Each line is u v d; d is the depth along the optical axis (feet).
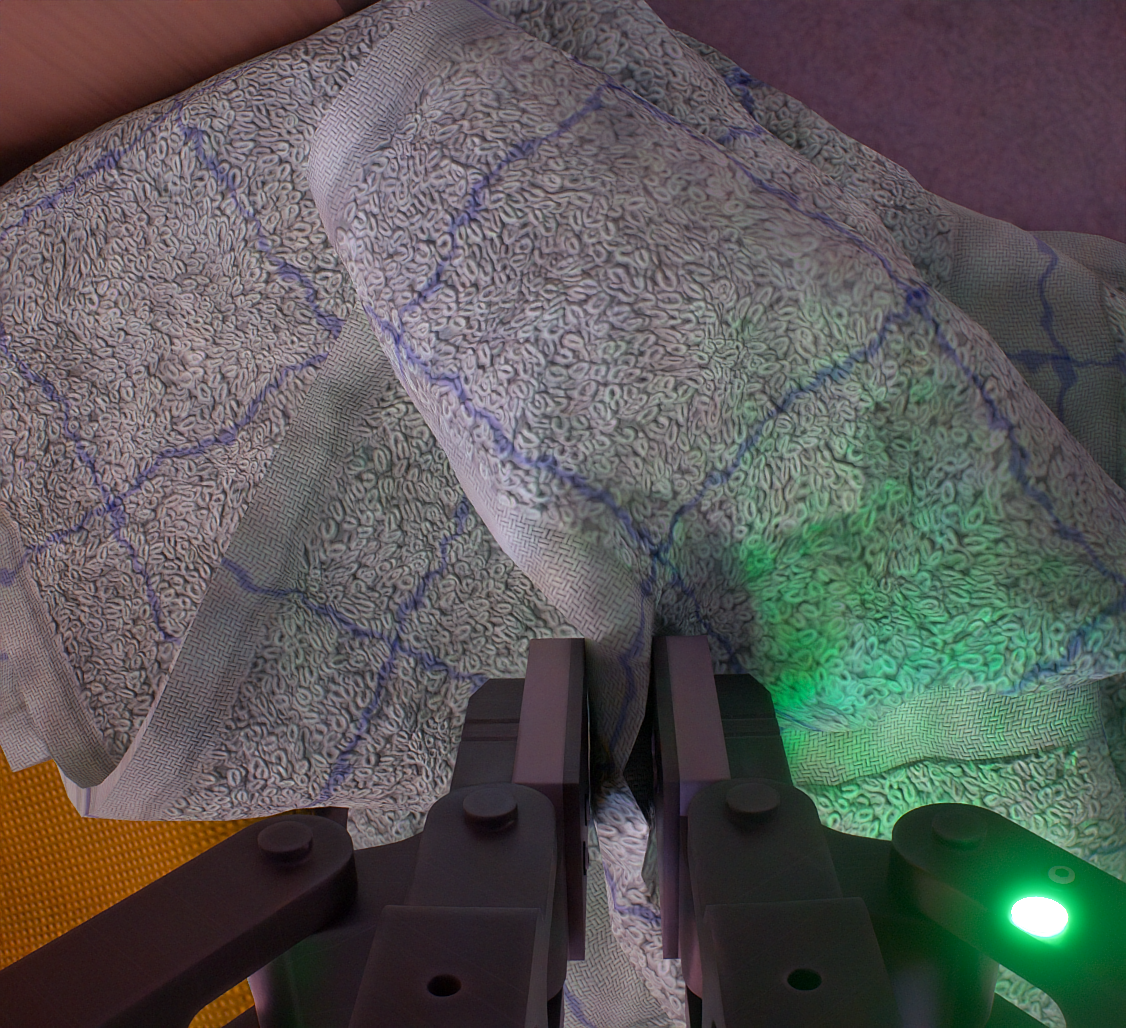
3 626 0.605
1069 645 0.442
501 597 0.572
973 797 0.509
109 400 0.610
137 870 0.655
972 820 0.356
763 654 0.513
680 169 0.483
